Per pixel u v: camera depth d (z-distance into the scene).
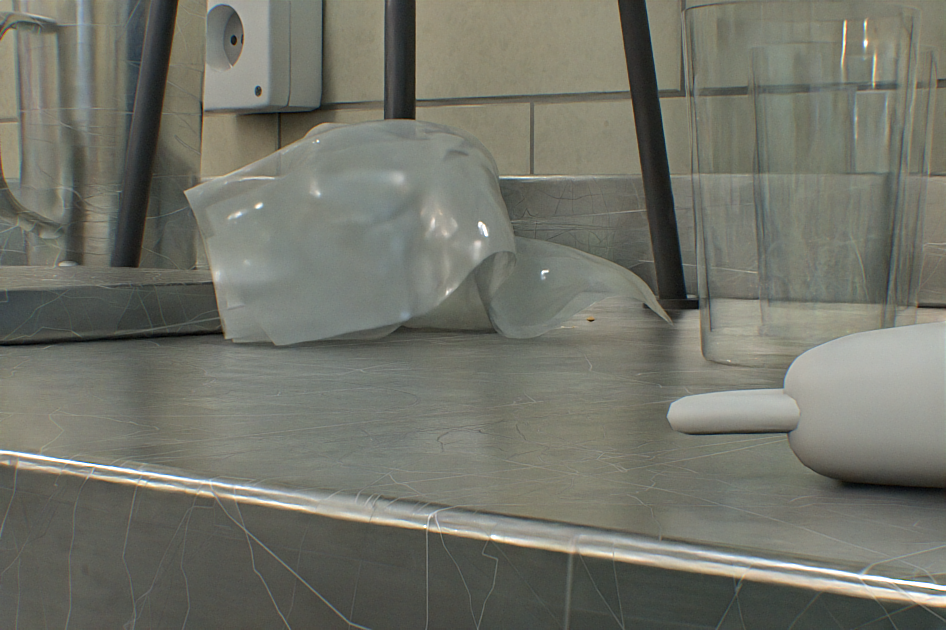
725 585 0.279
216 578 0.349
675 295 0.909
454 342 0.683
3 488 0.390
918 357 0.326
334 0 1.219
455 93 1.156
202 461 0.369
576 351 0.645
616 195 1.048
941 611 0.257
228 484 0.348
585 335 0.723
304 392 0.503
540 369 0.575
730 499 0.325
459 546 0.311
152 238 1.057
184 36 1.062
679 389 0.516
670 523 0.301
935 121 0.955
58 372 0.557
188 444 0.394
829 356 0.338
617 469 0.361
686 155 1.051
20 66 1.063
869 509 0.315
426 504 0.320
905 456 0.328
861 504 0.320
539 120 1.116
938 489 0.337
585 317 0.835
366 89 1.204
